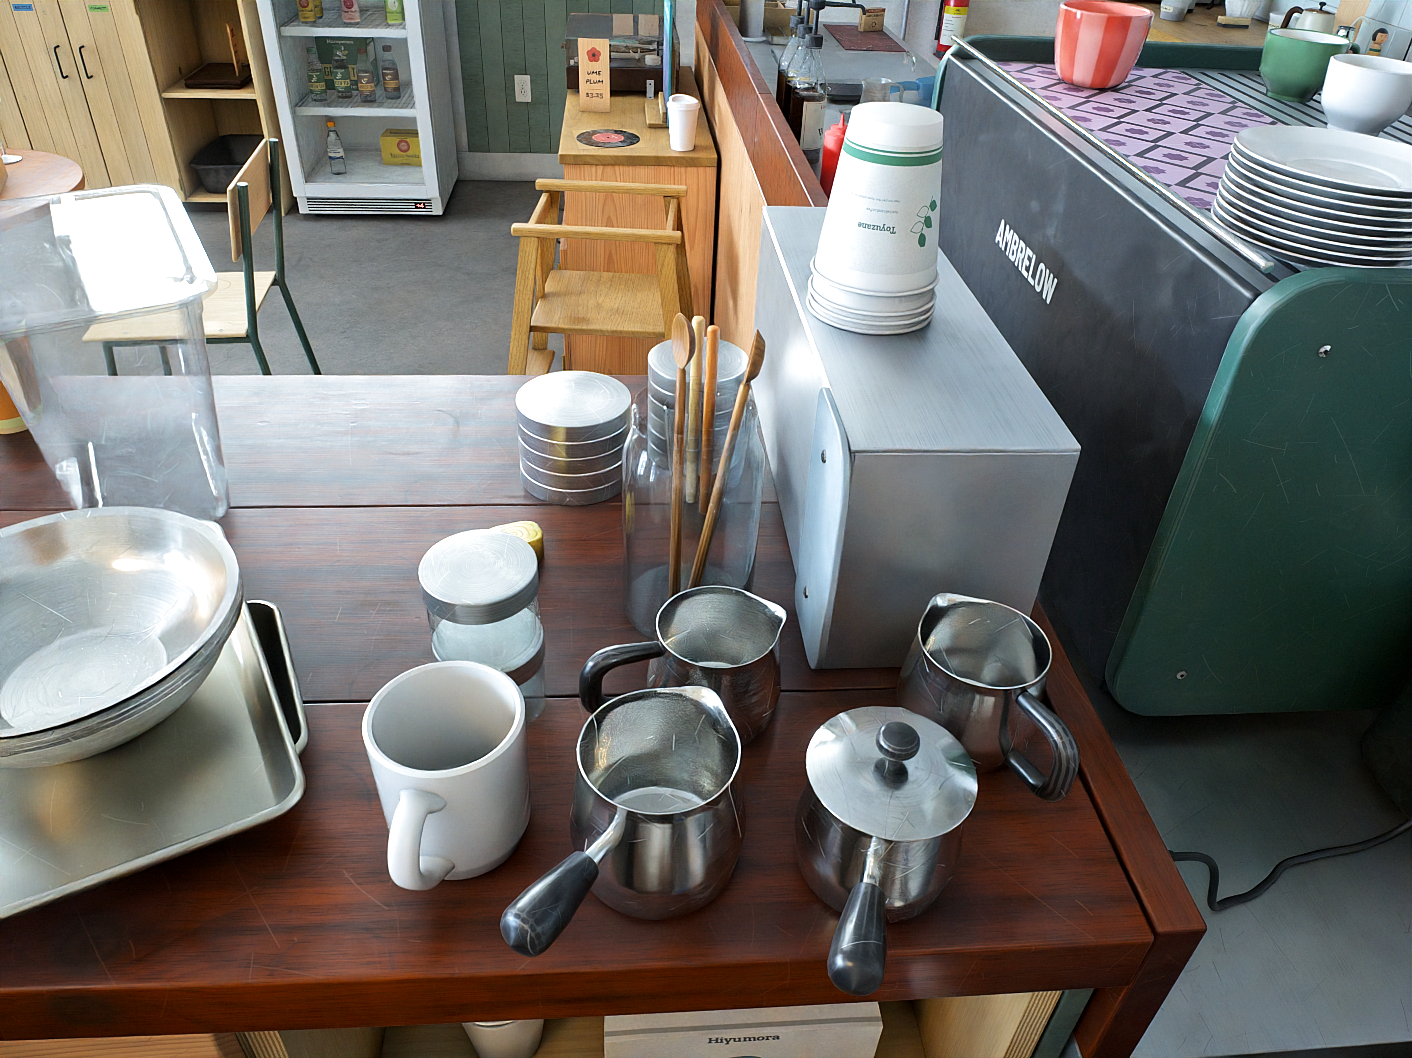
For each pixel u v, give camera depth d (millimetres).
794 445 768
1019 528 628
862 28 3377
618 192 2504
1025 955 532
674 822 485
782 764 620
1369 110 971
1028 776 588
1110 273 822
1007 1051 642
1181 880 563
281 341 3358
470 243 4133
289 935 514
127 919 517
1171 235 730
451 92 4554
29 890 502
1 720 565
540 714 645
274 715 578
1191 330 706
